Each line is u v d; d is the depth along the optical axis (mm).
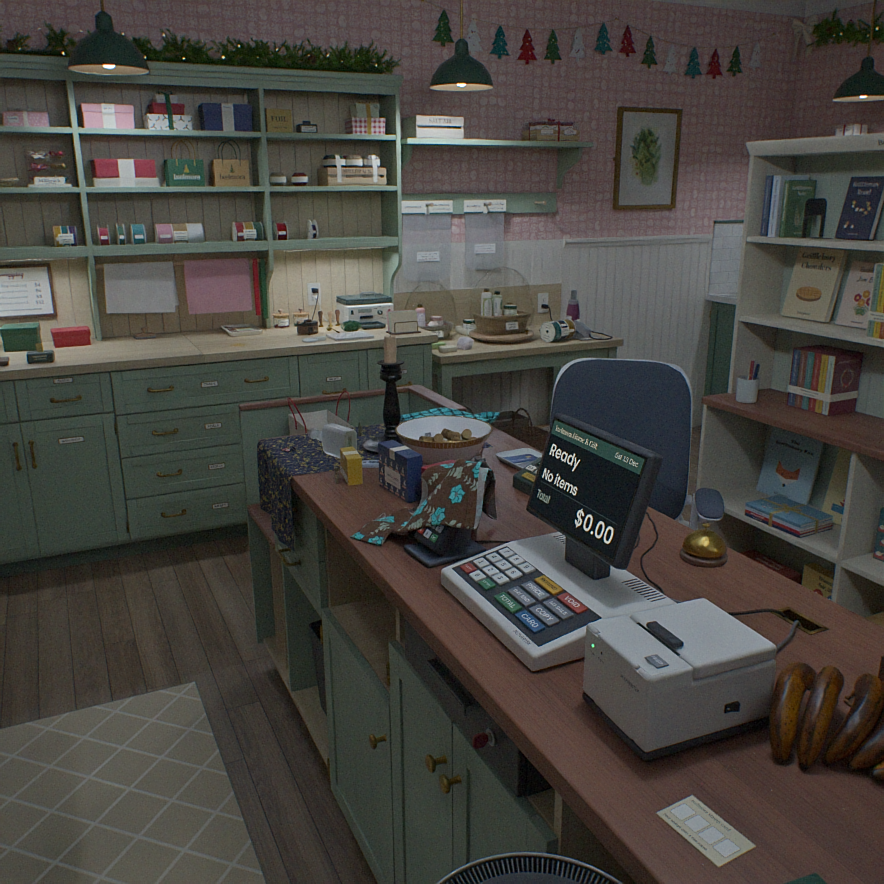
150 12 3752
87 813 2221
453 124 4241
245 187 3883
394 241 4261
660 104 5014
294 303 4358
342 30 4125
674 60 4961
